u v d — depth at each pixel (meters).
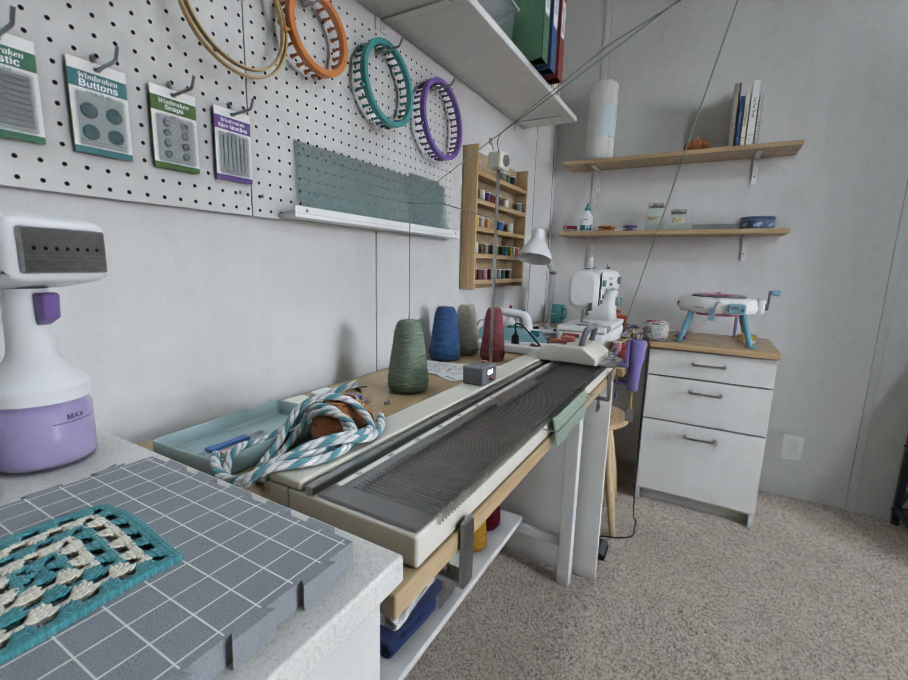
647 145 2.204
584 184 2.376
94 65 0.615
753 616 1.373
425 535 0.446
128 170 0.671
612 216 2.328
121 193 0.666
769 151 1.881
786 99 1.920
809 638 1.294
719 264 2.122
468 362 1.387
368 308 1.214
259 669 0.263
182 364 0.793
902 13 1.718
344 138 1.043
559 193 2.447
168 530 0.363
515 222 2.004
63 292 0.636
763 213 2.012
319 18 0.945
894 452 1.901
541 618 1.346
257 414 0.830
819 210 1.915
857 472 1.968
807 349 2.000
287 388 1.003
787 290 2.007
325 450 0.575
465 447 0.638
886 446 1.911
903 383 1.857
